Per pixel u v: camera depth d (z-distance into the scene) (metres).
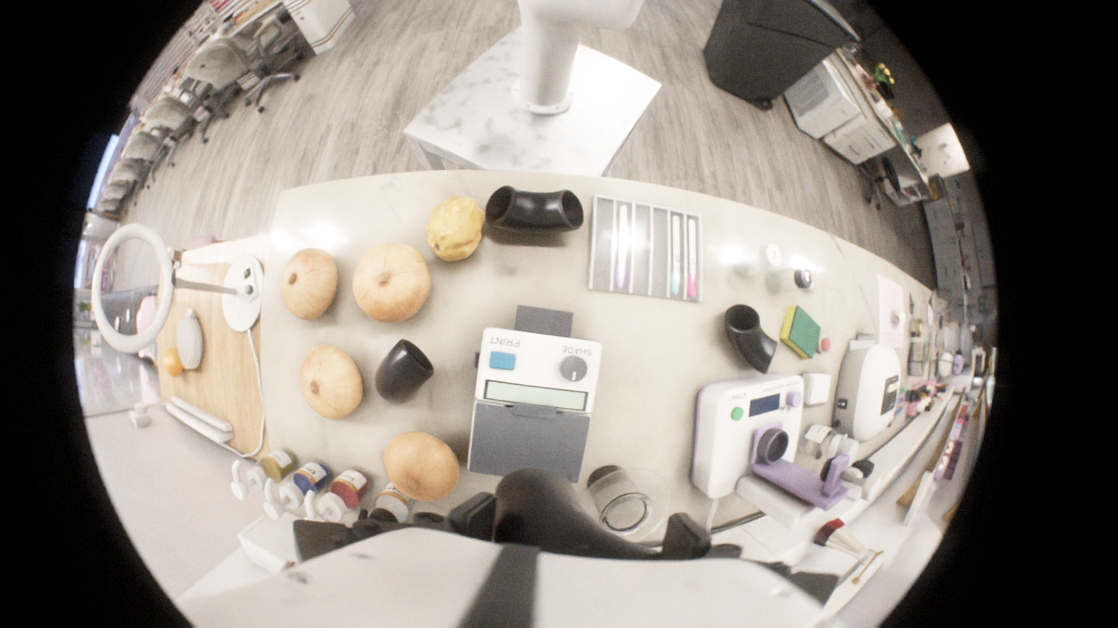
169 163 1.086
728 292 0.383
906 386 0.425
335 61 1.251
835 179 1.432
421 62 1.281
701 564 0.052
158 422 0.343
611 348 0.371
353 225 0.358
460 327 0.362
